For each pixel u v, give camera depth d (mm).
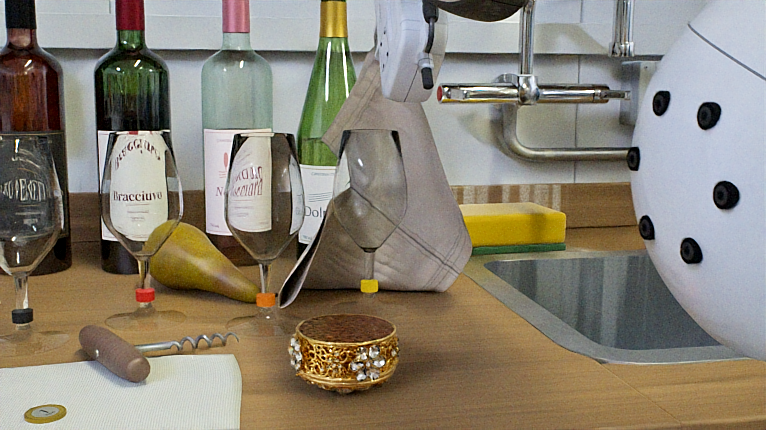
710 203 185
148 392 524
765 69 176
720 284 190
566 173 1112
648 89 219
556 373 566
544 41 1056
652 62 1058
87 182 998
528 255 928
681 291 208
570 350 611
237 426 474
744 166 177
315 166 856
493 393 530
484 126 1081
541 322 676
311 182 861
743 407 511
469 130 1078
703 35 198
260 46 991
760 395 530
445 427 478
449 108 1069
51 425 474
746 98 178
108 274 836
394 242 756
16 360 585
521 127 1091
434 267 758
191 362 579
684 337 961
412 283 761
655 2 1100
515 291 773
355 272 757
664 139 199
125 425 474
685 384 548
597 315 936
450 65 1061
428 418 490
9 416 486
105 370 562
